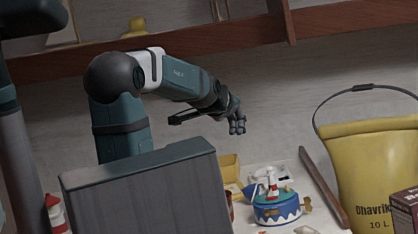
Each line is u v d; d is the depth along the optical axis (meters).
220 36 2.833
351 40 2.938
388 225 2.664
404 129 2.675
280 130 3.019
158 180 1.771
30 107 3.144
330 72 2.970
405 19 2.724
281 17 2.722
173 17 3.028
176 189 1.781
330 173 2.986
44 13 1.730
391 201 2.464
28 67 2.935
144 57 1.994
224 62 3.024
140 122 1.942
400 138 2.676
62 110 3.130
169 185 1.777
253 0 2.983
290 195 2.587
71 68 2.918
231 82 3.032
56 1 1.750
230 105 2.340
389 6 2.723
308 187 2.781
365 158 2.684
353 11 2.748
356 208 2.683
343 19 2.760
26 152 1.775
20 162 1.770
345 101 2.969
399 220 2.453
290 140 3.015
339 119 2.977
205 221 1.804
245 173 2.977
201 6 3.011
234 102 2.364
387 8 2.726
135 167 1.775
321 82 2.980
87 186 1.745
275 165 2.916
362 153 2.689
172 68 2.096
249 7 2.986
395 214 2.463
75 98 3.116
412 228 2.408
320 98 2.986
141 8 3.044
